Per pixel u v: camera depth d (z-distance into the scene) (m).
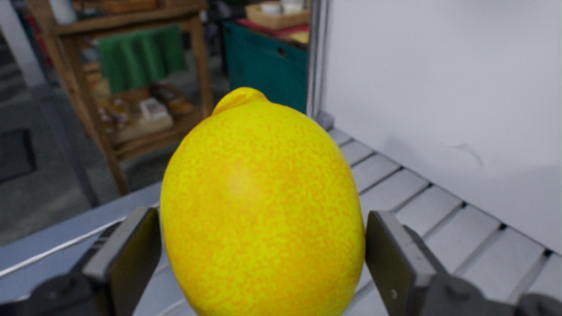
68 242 0.437
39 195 1.542
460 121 0.459
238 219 0.090
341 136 0.652
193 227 0.094
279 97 0.898
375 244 0.111
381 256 0.105
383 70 0.530
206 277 0.093
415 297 0.084
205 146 0.100
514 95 0.393
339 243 0.099
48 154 1.817
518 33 0.366
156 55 1.126
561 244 0.411
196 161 0.098
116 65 1.067
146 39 1.093
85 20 1.040
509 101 0.399
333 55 0.606
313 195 0.095
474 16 0.396
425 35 0.453
